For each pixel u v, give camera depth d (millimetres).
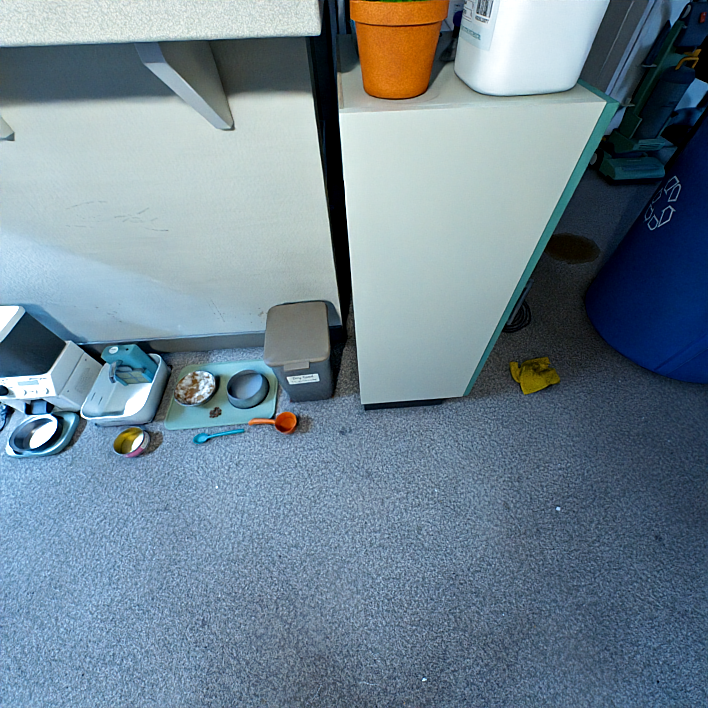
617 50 1576
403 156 409
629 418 999
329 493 879
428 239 514
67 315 1004
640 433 969
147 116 603
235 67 556
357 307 632
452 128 387
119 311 1006
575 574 762
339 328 1138
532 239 530
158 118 607
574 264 1453
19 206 720
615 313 1107
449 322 692
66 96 570
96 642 701
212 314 1049
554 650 683
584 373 1101
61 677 669
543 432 975
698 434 965
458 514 843
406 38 340
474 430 983
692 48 1538
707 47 1668
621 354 1147
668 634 695
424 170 425
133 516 852
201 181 706
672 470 903
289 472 915
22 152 635
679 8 1648
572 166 436
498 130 393
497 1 332
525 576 761
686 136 1792
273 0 305
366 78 388
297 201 759
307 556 792
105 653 690
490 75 375
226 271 911
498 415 1011
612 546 795
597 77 1710
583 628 703
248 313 1057
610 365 1119
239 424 1006
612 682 653
